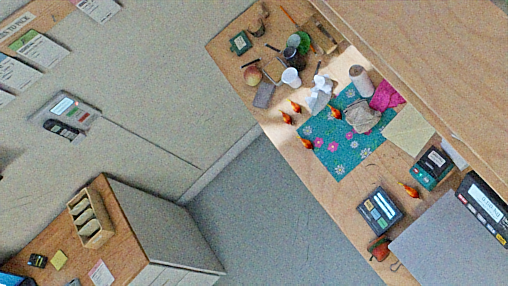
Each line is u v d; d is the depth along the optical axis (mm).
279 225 2553
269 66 1777
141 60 1683
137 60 1666
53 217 1822
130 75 1687
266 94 1758
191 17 1740
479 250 1510
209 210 2582
